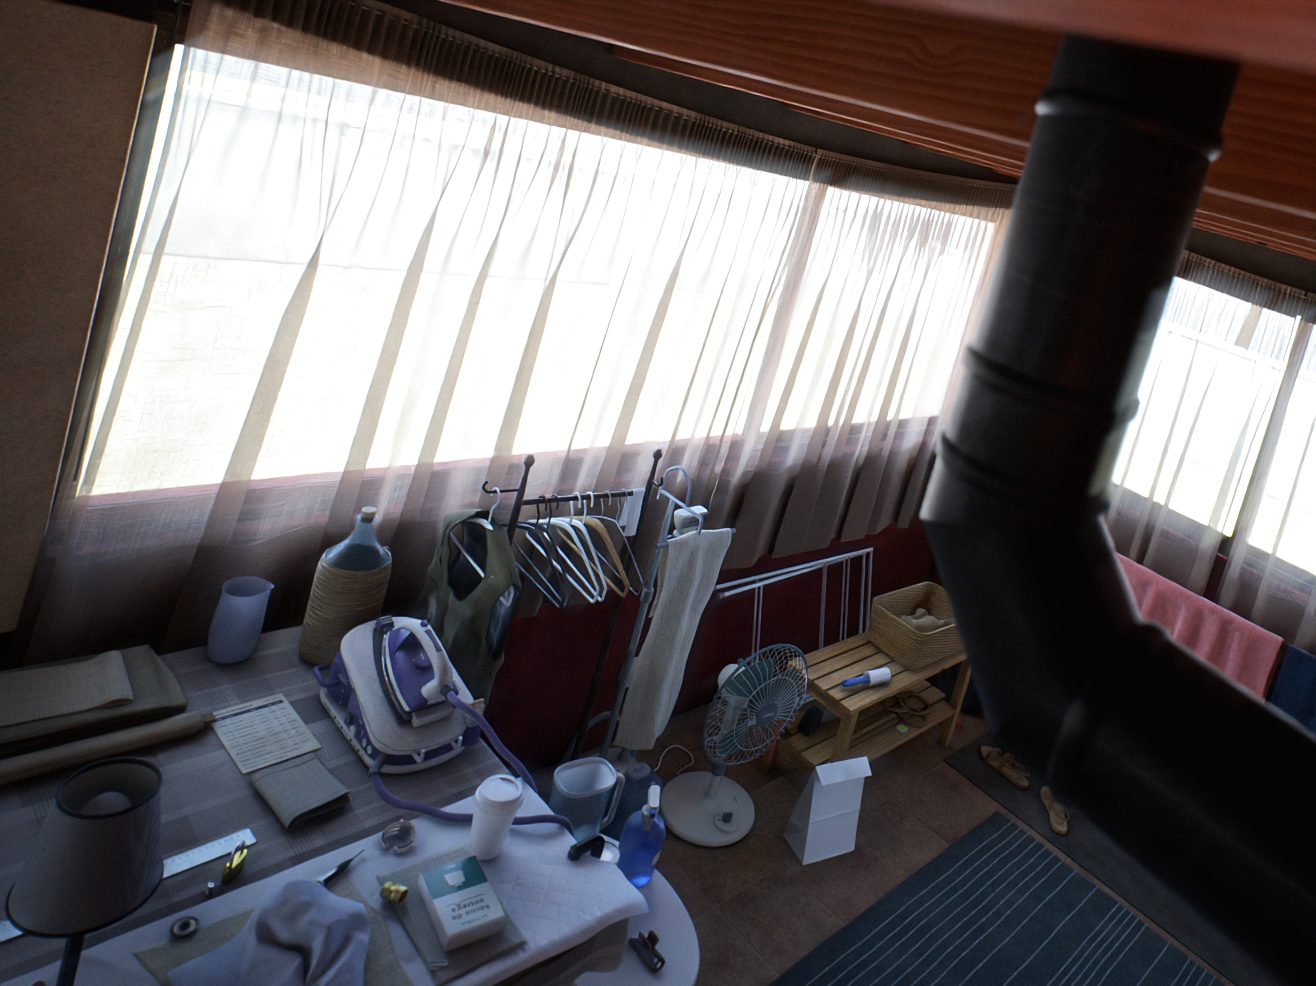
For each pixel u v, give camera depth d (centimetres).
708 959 275.2
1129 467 440.1
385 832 178.7
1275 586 396.9
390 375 240.3
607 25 153.4
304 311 220.9
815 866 321.2
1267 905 48.9
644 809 220.8
